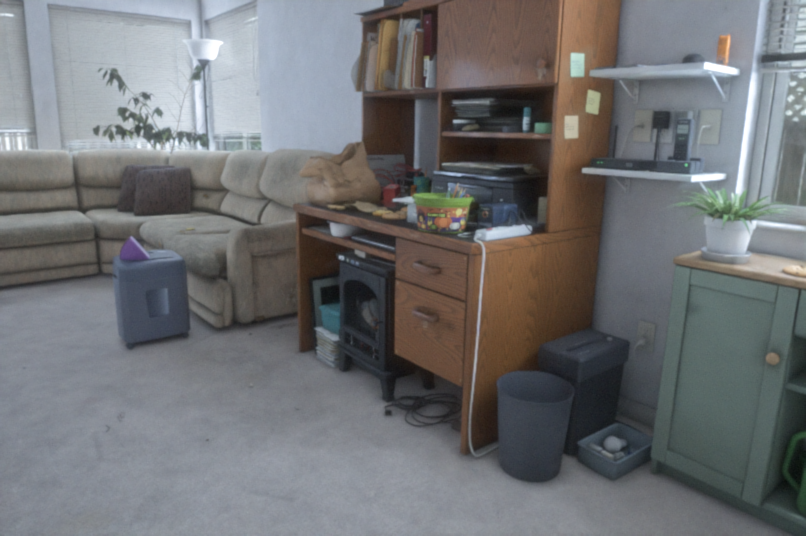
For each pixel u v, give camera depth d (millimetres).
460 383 1956
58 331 3112
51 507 1665
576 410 1945
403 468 1906
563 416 1790
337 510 1688
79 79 4787
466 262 1859
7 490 1736
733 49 1806
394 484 1818
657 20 1986
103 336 3052
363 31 2750
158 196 4376
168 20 5124
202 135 5234
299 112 4043
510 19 2029
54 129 4708
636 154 2113
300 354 2861
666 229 2059
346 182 2647
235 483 1807
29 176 4317
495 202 2136
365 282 2389
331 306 2784
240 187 4058
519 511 1695
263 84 4431
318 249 2827
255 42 4494
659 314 2120
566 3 1877
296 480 1830
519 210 1980
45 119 4655
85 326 3199
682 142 1800
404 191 2852
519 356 2070
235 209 4184
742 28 1777
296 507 1697
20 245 3859
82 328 3166
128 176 4540
